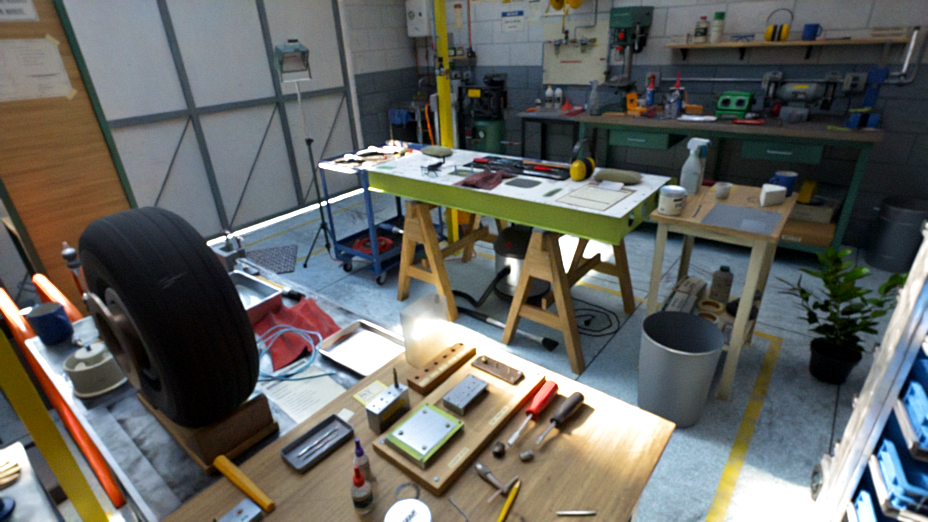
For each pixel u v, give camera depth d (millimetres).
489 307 2869
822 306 2072
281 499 734
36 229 2003
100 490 1822
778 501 1628
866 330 2004
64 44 1933
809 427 1909
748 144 2972
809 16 3031
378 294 3089
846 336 2023
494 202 2217
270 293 1429
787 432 1893
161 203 3670
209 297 773
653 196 2127
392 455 776
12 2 1789
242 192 4131
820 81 3098
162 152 3591
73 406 1074
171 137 3614
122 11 3201
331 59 4518
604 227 1903
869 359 2258
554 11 4049
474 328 2676
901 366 1104
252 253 3783
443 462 758
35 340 1333
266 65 4048
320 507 717
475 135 4429
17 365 1347
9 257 3005
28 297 3126
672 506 1633
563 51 4096
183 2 3464
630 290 2707
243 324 815
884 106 2965
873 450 1223
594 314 2737
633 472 743
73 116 2009
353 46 4539
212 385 793
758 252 1765
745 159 3552
